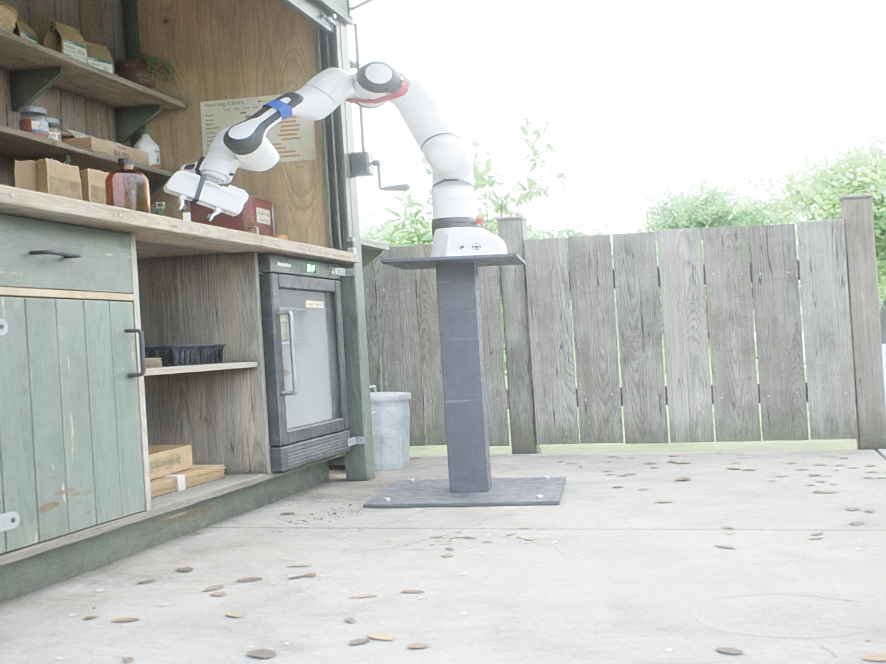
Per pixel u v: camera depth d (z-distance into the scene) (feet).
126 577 6.862
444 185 10.053
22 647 5.314
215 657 5.019
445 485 10.343
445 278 9.874
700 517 8.268
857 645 4.833
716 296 12.706
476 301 9.854
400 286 13.588
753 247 12.606
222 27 11.532
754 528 7.734
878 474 10.246
